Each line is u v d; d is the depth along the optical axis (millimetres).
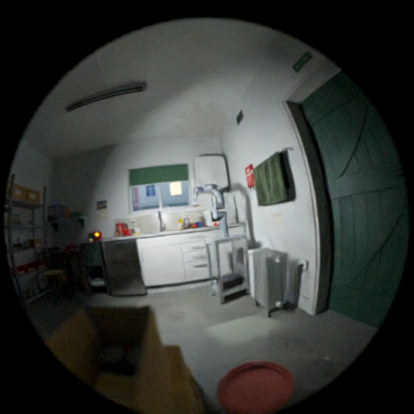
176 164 2719
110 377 223
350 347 402
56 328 728
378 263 519
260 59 961
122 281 1814
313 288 992
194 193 2102
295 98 928
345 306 753
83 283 1712
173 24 440
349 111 535
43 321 702
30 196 1188
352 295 696
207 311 1432
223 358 750
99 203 2324
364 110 390
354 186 699
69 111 1058
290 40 465
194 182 2669
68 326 245
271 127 1301
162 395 196
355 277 713
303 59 533
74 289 1867
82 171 2247
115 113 1604
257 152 1664
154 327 377
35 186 1515
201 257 2108
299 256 1194
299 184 1116
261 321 1110
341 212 863
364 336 391
